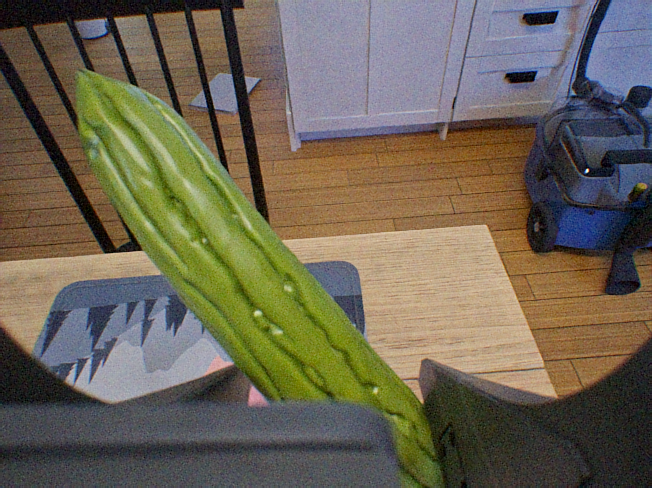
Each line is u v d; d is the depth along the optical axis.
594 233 1.252
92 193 1.673
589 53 1.437
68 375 0.377
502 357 0.374
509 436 0.079
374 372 0.126
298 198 1.607
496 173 1.654
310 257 0.456
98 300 0.428
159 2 0.624
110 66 2.361
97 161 0.115
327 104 1.624
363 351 0.127
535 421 0.071
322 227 1.505
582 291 1.290
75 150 1.863
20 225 1.572
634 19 1.443
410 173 1.675
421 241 0.464
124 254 0.469
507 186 1.604
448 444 0.117
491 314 0.402
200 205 0.114
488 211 1.523
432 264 0.443
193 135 0.124
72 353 0.390
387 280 0.432
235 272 0.114
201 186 0.116
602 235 1.253
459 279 0.429
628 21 1.447
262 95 2.100
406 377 0.366
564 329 1.210
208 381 0.108
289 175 1.696
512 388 0.096
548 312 1.247
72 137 1.928
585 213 1.202
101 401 0.061
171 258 0.114
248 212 0.122
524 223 1.479
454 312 0.405
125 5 0.622
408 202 1.570
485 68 1.542
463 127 1.853
